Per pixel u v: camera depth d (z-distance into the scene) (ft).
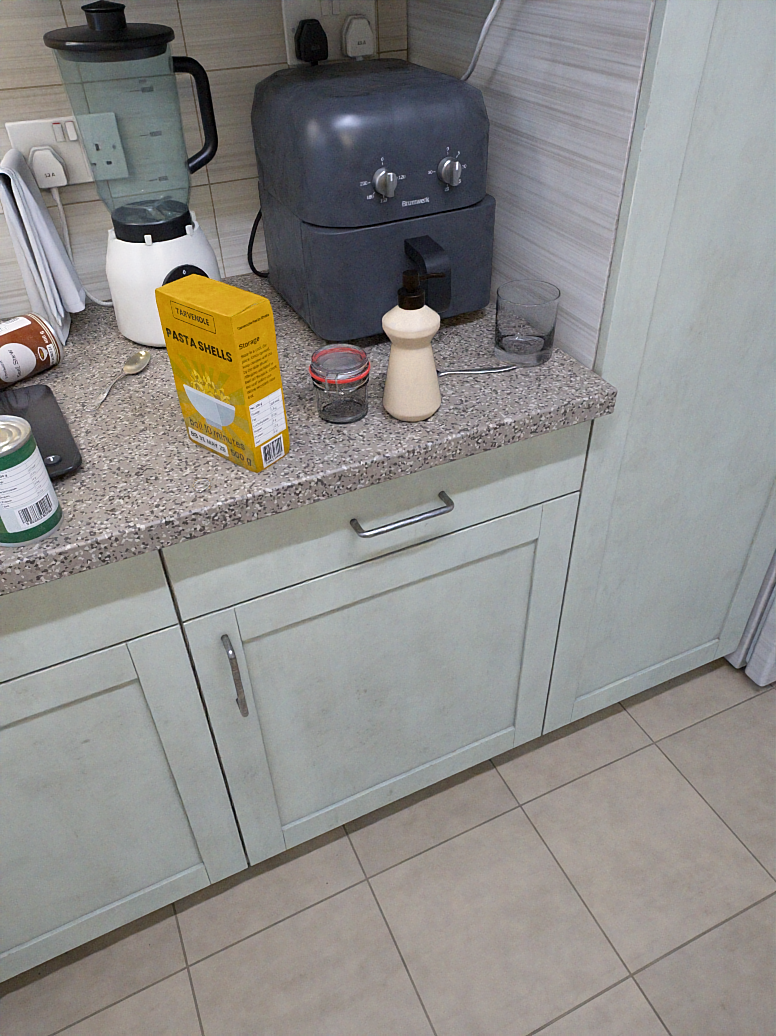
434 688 4.202
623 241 2.988
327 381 2.946
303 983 4.220
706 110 2.831
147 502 2.720
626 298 3.150
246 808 4.042
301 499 2.849
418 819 4.925
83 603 2.858
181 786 3.709
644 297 3.189
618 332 3.239
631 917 4.438
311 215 3.222
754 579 5.005
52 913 3.872
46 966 4.337
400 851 4.767
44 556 2.527
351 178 3.082
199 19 3.592
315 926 4.443
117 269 3.458
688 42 2.621
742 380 3.816
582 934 4.373
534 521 3.715
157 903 4.181
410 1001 4.138
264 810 4.123
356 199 3.134
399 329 2.832
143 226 3.360
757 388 3.904
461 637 4.041
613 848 4.749
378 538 3.325
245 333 2.518
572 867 4.664
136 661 3.132
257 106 3.445
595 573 4.193
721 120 2.884
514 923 4.426
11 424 2.492
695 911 4.458
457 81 3.201
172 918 4.505
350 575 3.381
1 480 2.391
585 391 3.233
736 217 3.188
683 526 4.340
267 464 2.853
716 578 4.836
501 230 3.722
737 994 4.136
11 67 3.404
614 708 5.545
